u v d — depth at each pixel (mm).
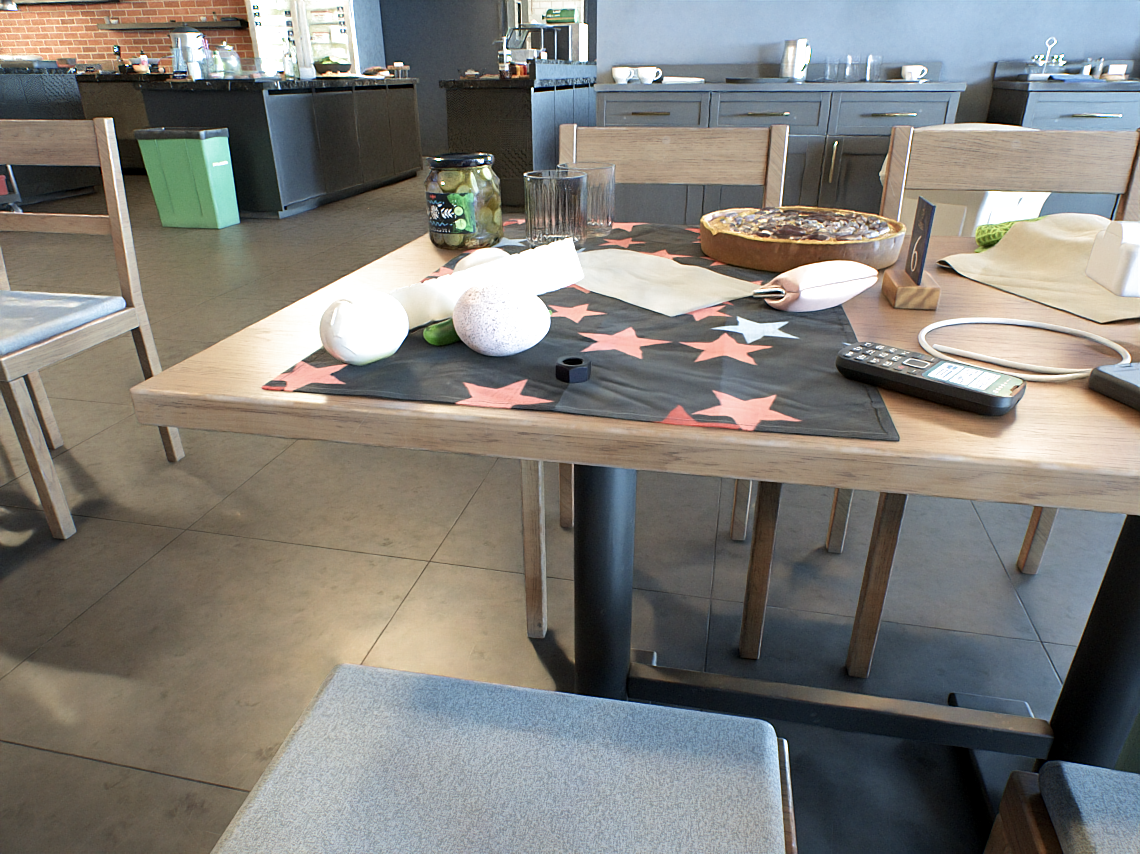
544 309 573
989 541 1683
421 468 2009
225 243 4681
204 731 1210
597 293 771
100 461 2056
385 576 1579
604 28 3695
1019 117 3078
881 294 765
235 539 1708
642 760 590
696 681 1001
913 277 725
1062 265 816
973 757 1121
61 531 1700
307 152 5625
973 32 3379
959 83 3023
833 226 883
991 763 1109
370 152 6562
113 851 1024
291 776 578
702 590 1531
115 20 9405
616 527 892
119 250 1813
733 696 988
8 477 1977
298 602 1503
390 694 654
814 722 980
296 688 1293
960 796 1094
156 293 3625
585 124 7056
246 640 1404
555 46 6559
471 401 520
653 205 3508
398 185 7035
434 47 8832
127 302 1853
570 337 644
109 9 9475
